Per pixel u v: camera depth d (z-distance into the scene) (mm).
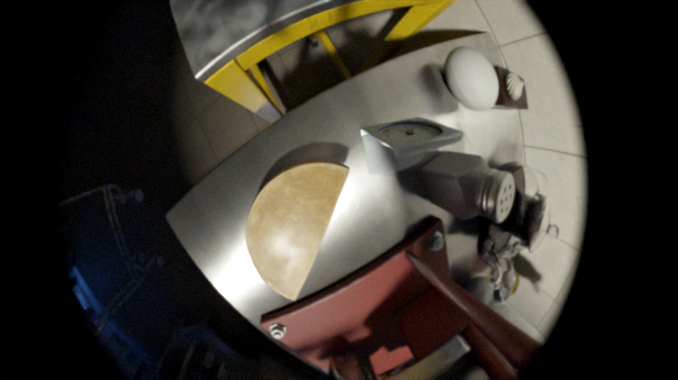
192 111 822
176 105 795
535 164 173
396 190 178
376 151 164
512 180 84
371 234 186
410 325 169
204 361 865
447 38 253
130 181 836
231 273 181
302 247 147
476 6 131
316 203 142
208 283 1066
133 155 803
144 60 658
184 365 550
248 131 890
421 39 327
